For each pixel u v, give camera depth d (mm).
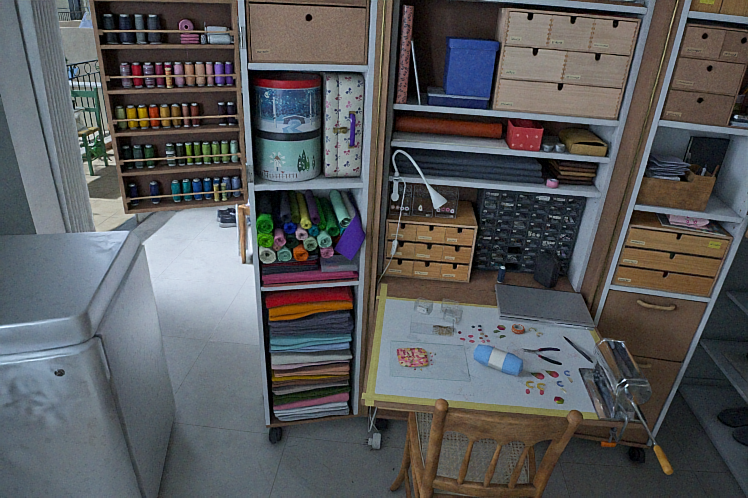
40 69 2299
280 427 2095
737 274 2207
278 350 1887
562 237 1945
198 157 1475
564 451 2115
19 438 1295
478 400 1323
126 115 1408
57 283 1363
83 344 1270
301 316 1825
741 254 2161
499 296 1773
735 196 1618
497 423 1116
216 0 1301
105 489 1469
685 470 2035
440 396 1331
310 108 1542
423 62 1815
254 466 1972
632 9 1432
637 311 1777
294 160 1583
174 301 3016
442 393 1342
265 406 1997
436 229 1811
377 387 1351
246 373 2471
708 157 1683
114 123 1346
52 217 2537
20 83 2224
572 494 1918
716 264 1644
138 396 1625
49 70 2363
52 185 2516
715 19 1332
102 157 5588
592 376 1418
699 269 1664
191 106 1437
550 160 1872
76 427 1336
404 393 1335
